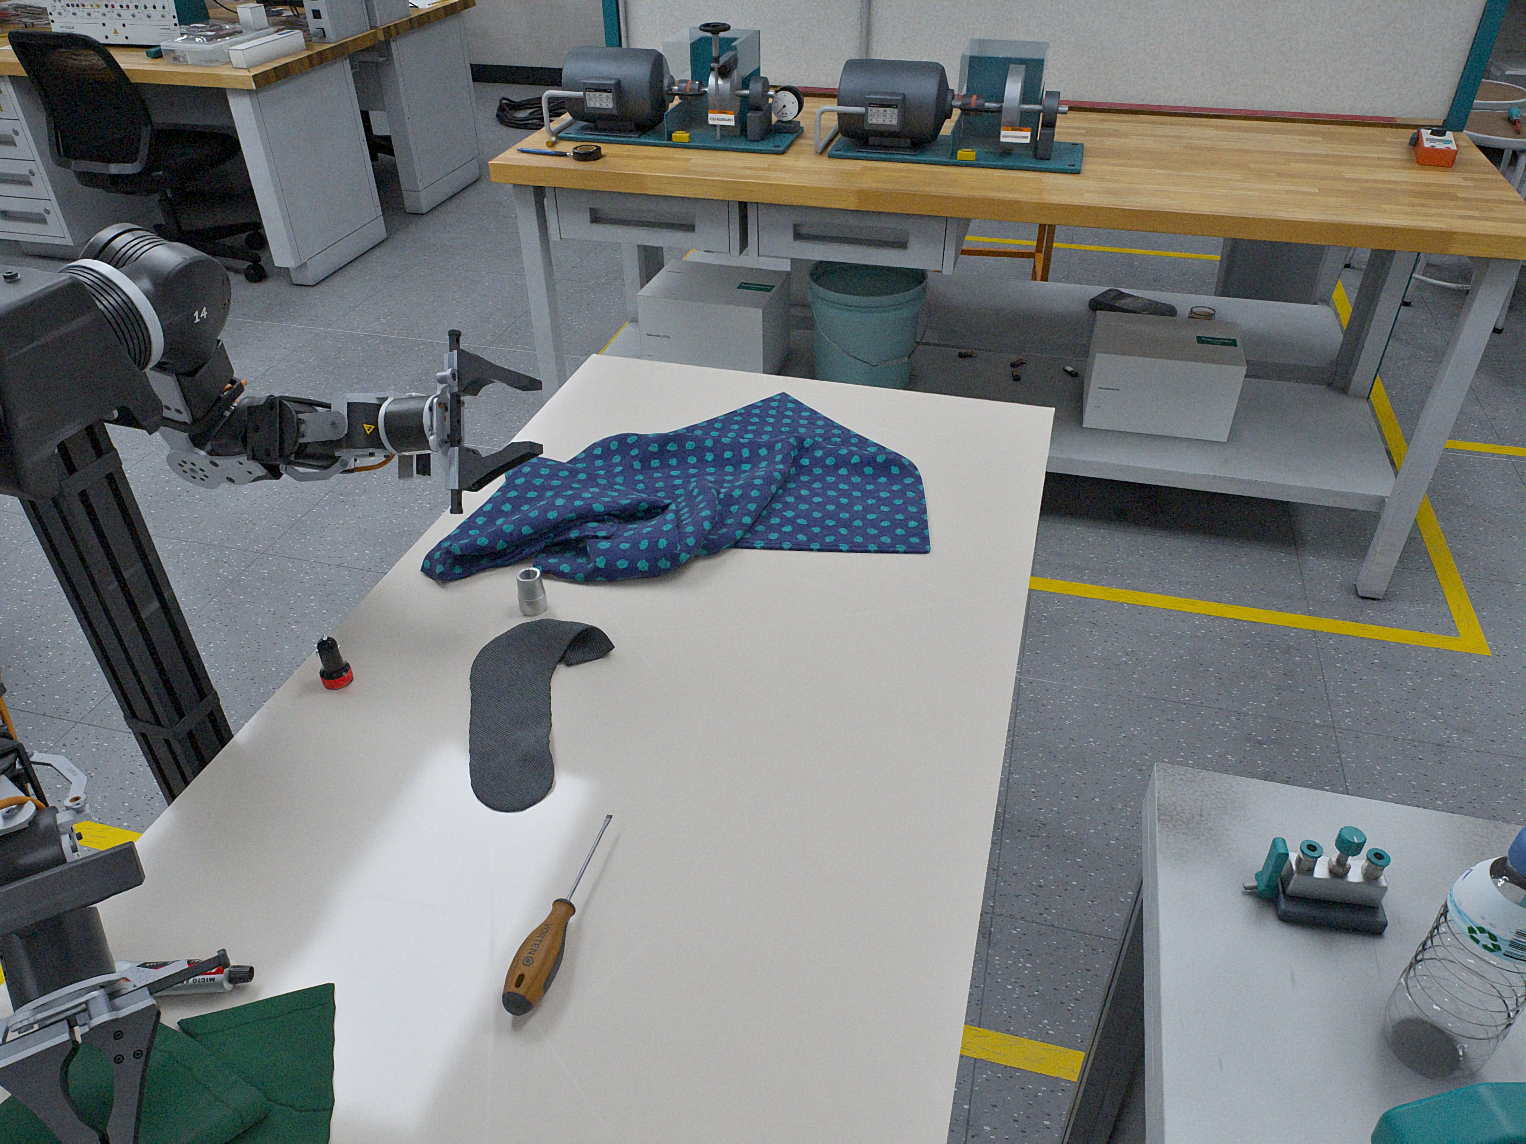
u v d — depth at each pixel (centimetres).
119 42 392.0
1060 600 253.1
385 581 124.1
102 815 204.1
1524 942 62.3
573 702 107.8
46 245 437.1
